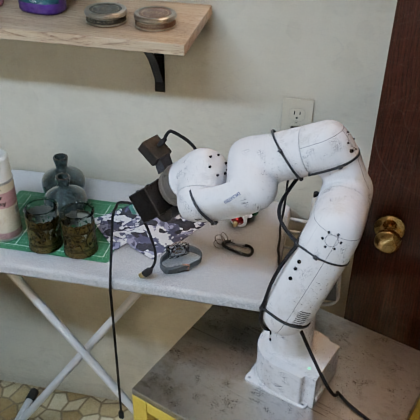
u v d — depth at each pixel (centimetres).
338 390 128.7
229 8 141.5
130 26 130.1
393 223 140.3
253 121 154.7
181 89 154.1
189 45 126.2
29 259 141.8
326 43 141.2
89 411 217.4
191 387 128.8
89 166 171.7
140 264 140.7
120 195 162.7
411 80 123.8
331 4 136.6
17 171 171.5
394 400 126.9
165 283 135.7
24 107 166.0
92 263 140.9
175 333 198.3
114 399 221.1
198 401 126.1
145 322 198.5
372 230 143.6
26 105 165.6
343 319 144.7
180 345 137.8
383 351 137.2
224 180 111.2
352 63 142.3
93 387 220.0
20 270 140.4
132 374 212.5
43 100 163.7
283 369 122.9
